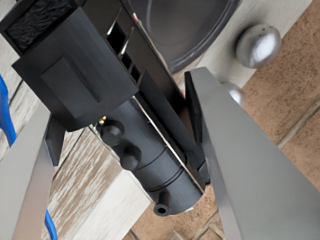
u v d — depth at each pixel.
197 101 0.132
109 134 0.135
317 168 0.972
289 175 0.093
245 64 0.457
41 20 0.123
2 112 0.288
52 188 0.469
